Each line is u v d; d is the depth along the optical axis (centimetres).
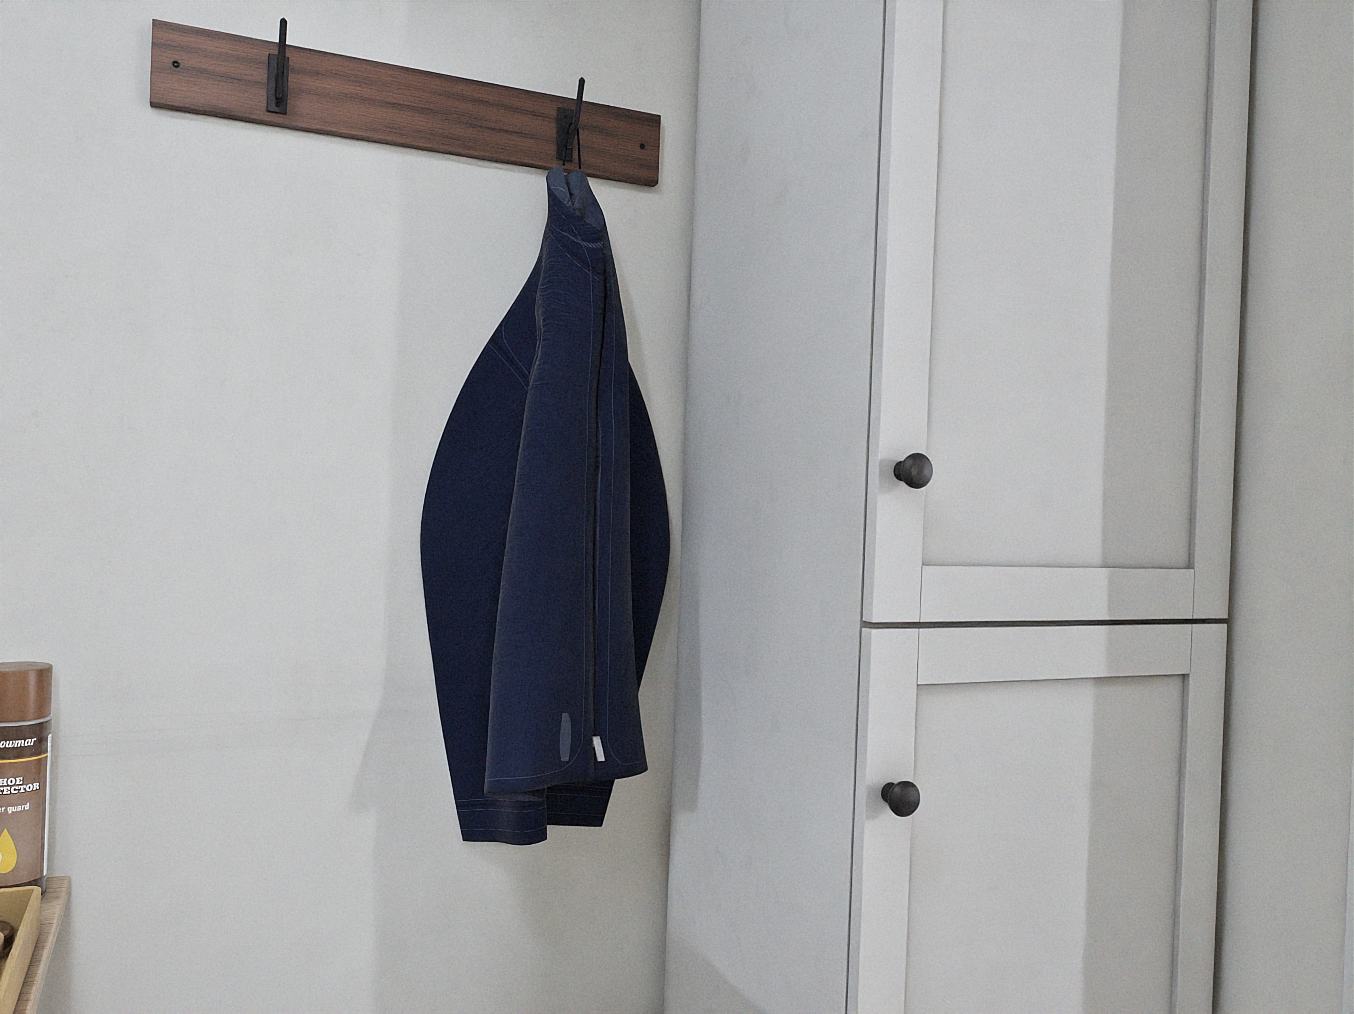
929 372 108.8
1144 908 121.8
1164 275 121.1
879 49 107.4
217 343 125.3
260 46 124.8
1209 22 123.1
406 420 133.9
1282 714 120.9
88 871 121.1
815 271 117.1
